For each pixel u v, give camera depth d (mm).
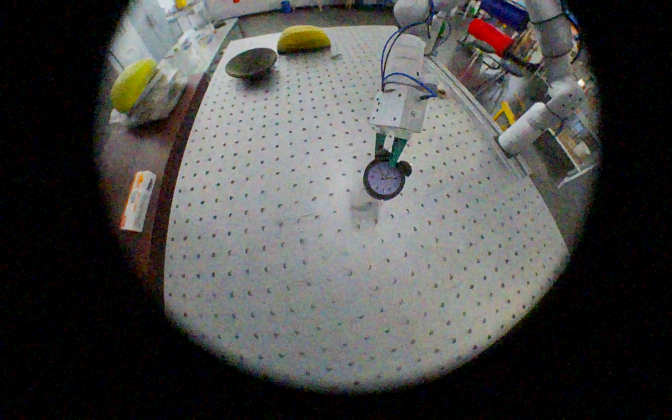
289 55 892
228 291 301
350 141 573
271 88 719
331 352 247
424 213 441
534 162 1594
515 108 2166
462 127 638
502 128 1616
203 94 798
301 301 310
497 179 505
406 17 296
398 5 296
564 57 275
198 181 454
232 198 447
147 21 1350
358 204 452
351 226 418
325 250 381
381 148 373
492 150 578
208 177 465
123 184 399
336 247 386
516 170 495
